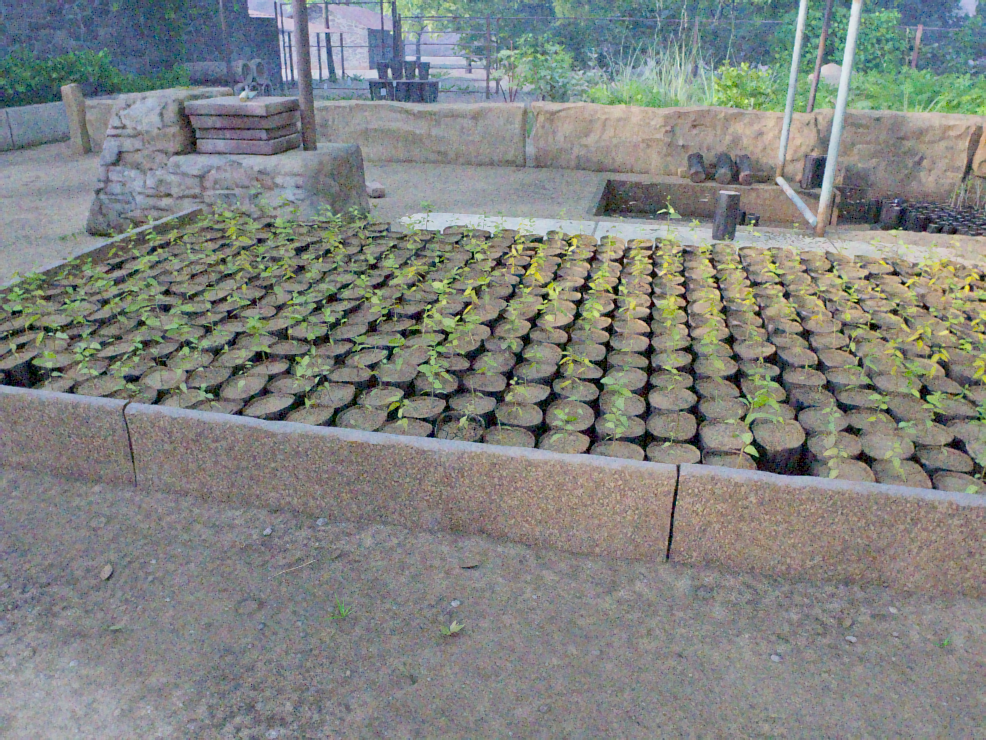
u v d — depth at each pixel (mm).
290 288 2703
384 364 2075
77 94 6917
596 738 1211
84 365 1877
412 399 1919
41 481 1860
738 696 1289
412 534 1696
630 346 2242
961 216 5235
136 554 1623
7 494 1815
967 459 1650
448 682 1317
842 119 4022
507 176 6005
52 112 7912
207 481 1794
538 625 1448
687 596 1523
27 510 1760
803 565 1552
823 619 1462
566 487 1601
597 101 9204
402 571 1589
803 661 1364
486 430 1730
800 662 1361
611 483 1575
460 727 1229
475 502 1661
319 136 6603
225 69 11142
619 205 5953
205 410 1827
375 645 1395
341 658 1364
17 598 1483
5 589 1506
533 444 1708
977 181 5693
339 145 4314
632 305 2440
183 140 3942
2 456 1911
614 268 3028
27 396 1820
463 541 1675
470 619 1462
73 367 2062
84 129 7058
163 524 1723
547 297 2649
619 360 2140
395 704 1270
